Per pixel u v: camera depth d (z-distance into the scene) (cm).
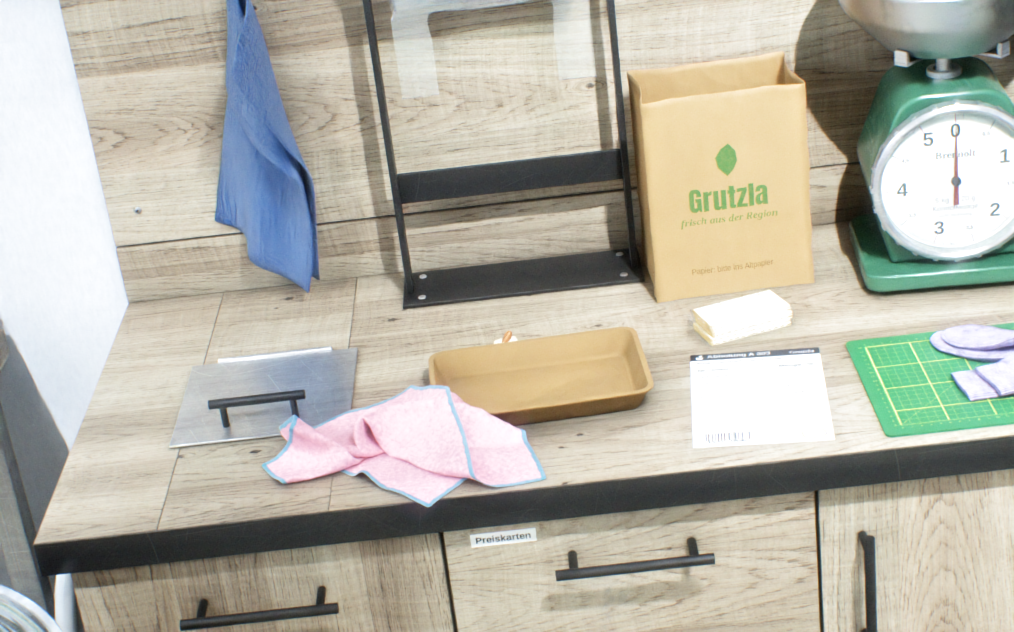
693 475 181.2
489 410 196.9
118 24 218.4
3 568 255.1
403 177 222.0
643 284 222.6
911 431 183.0
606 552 187.9
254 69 207.2
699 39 221.8
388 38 220.4
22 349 239.8
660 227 213.4
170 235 231.0
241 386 208.5
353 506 182.2
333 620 190.5
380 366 210.1
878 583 190.8
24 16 219.6
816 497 187.2
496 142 226.9
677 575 189.5
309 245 223.0
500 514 182.5
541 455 187.3
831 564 189.5
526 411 191.7
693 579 189.8
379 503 182.1
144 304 233.9
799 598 191.3
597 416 193.5
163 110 223.5
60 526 185.0
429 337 215.7
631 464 183.6
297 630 190.9
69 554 182.9
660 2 219.5
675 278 216.8
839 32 222.0
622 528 186.6
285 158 214.8
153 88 222.2
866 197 231.8
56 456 247.2
